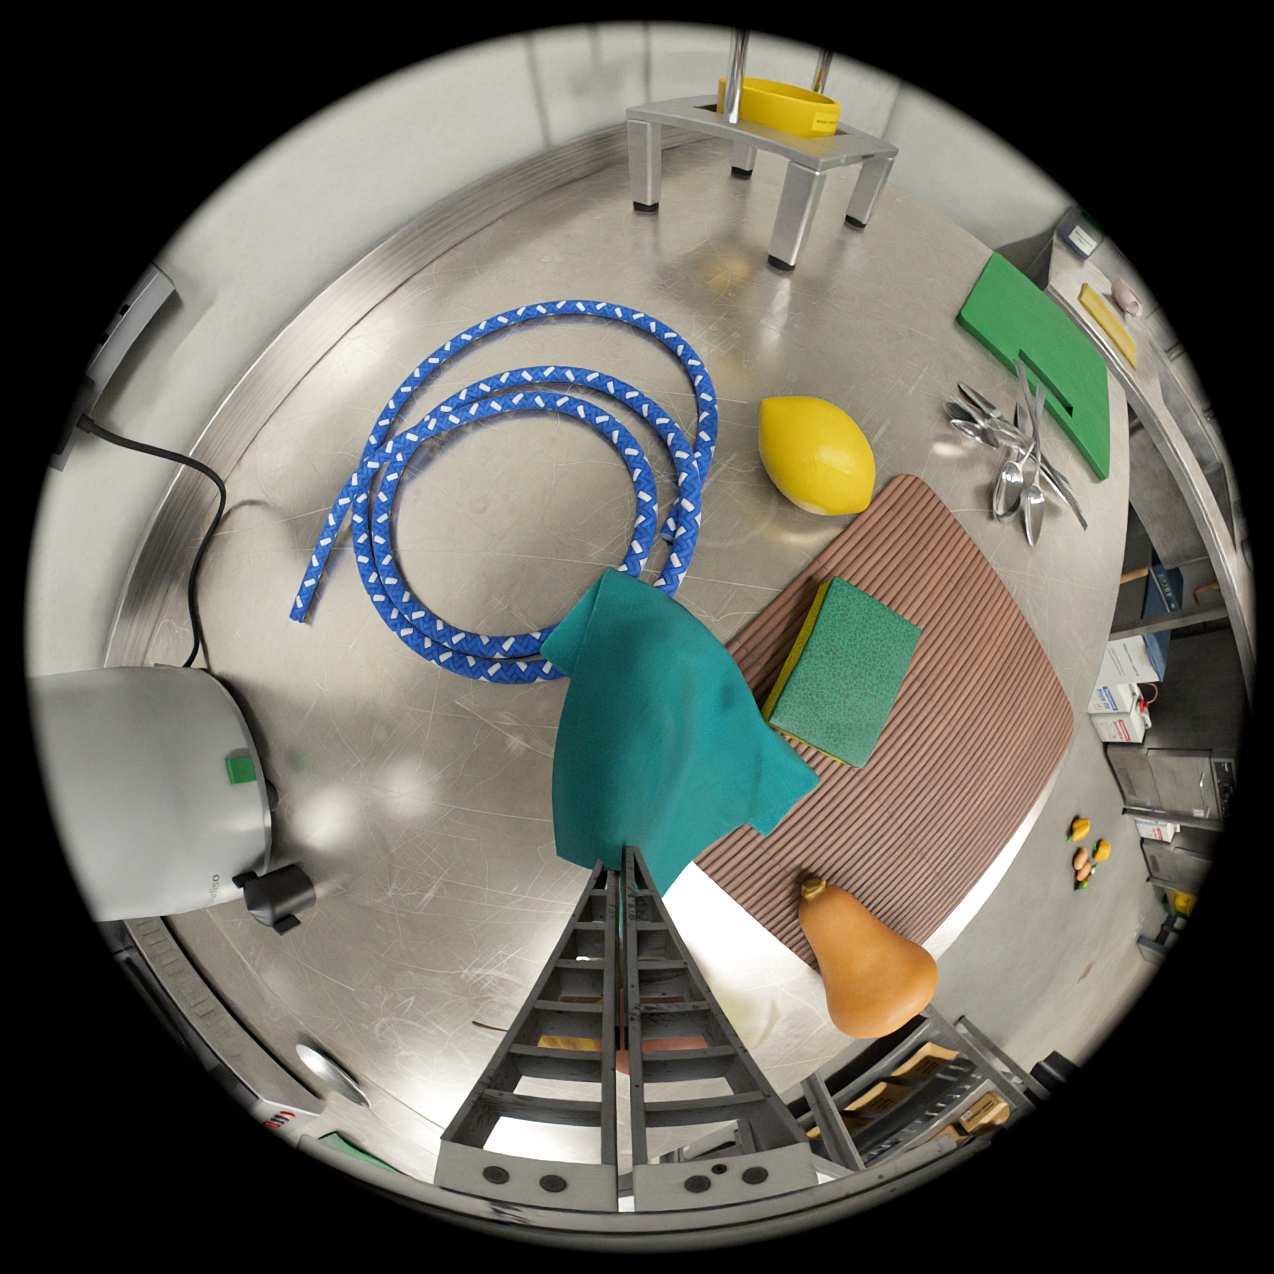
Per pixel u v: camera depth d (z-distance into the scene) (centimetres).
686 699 20.5
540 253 28.6
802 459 20.6
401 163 17.2
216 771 18.4
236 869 18.3
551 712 24.3
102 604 18.3
